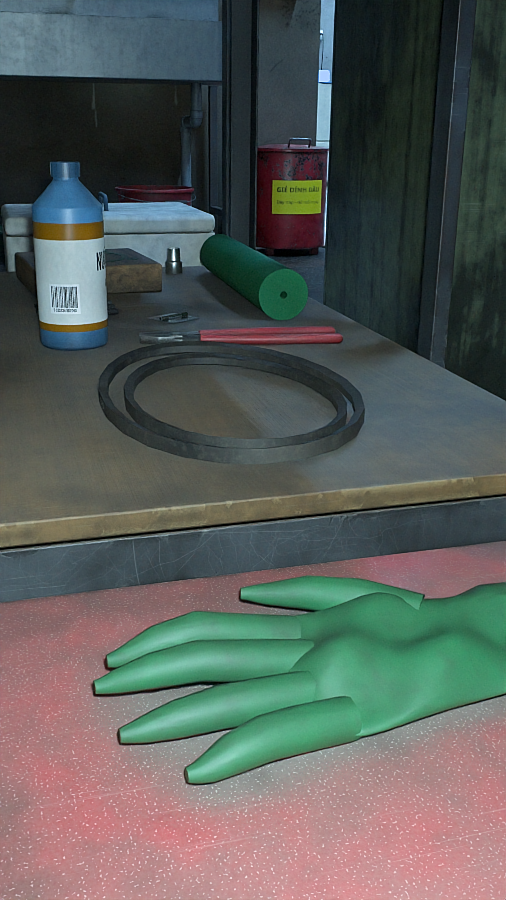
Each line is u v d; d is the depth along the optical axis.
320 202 3.403
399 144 1.427
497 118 1.269
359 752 0.394
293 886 0.324
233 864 0.333
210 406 0.849
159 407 0.844
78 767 0.383
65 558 0.610
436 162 1.077
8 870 0.329
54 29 2.910
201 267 1.679
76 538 0.612
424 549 0.689
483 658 0.428
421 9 1.321
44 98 3.358
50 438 0.757
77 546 0.609
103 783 0.373
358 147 1.583
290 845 0.343
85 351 1.048
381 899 0.319
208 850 0.340
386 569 0.557
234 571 0.650
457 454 0.732
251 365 0.972
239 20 1.574
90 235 1.015
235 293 1.423
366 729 0.394
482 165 1.286
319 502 0.656
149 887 0.323
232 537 0.640
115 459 0.712
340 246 1.703
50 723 0.410
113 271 1.388
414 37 1.349
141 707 0.422
